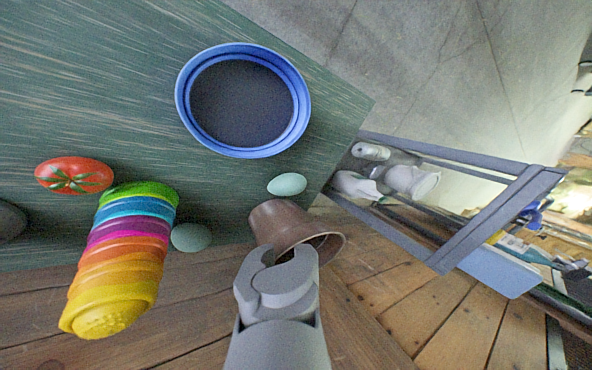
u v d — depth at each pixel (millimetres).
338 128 380
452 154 570
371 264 918
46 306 400
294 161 376
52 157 207
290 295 139
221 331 452
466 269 559
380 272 887
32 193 216
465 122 1790
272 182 346
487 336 693
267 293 138
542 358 671
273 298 136
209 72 226
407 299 755
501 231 760
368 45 864
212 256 667
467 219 1875
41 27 157
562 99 2894
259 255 201
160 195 253
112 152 229
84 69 181
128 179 255
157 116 229
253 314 130
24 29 154
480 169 3022
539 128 3275
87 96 193
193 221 345
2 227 209
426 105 1341
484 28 1160
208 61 212
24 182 208
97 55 180
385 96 1102
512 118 2337
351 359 464
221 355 409
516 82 1805
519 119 2486
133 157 243
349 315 583
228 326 467
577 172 8661
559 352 718
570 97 3046
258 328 116
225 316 488
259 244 331
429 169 2043
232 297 543
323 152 399
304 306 137
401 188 1188
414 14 882
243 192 361
